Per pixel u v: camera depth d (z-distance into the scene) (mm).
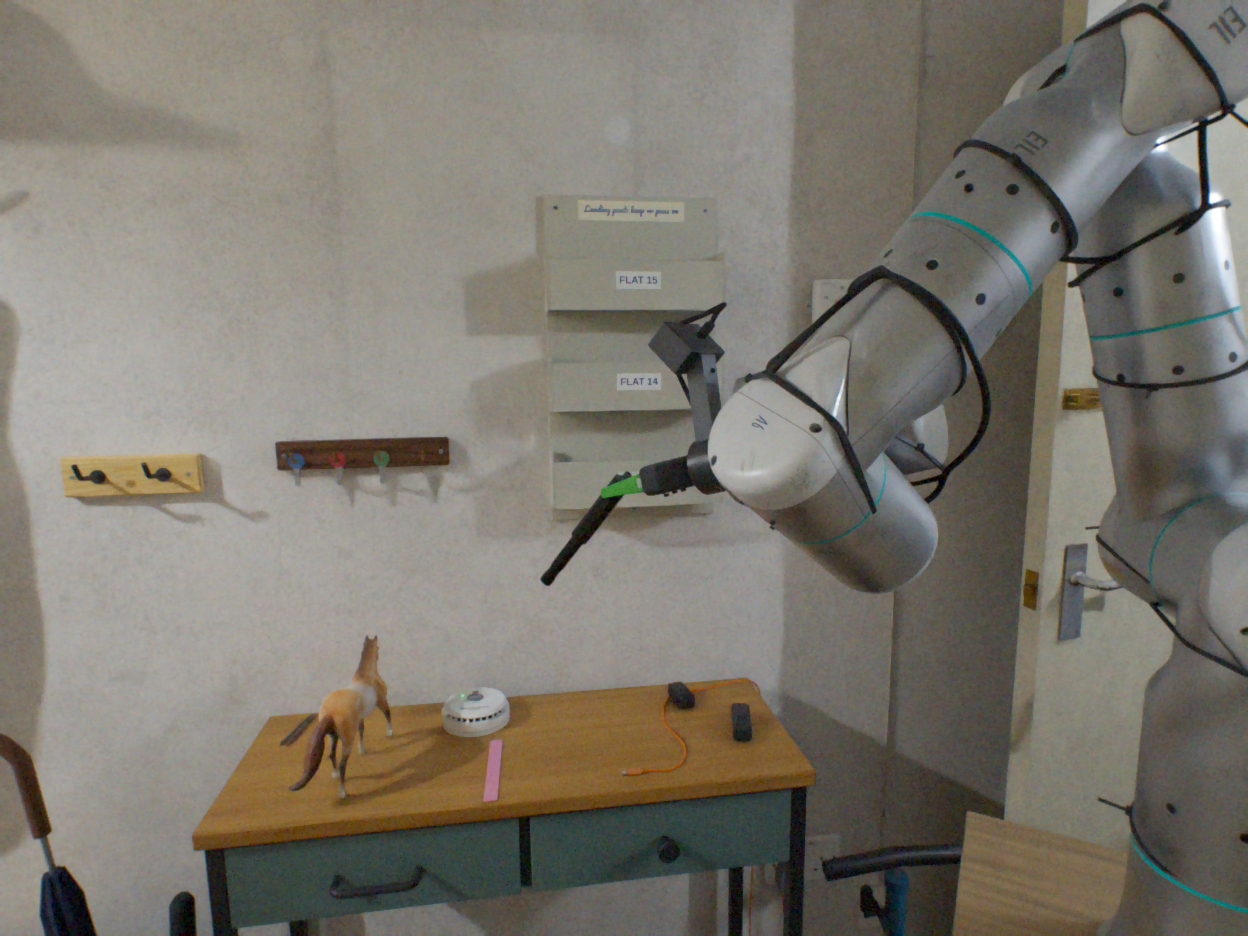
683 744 1075
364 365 1144
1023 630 1172
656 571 1269
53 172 1040
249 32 1053
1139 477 622
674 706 1197
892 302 501
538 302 1171
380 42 1081
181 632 1159
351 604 1195
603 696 1234
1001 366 1314
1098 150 489
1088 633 1180
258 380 1123
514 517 1216
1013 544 1372
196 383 1110
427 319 1148
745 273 1217
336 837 924
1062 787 1211
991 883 754
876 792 1404
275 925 1254
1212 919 569
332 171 1096
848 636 1346
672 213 1176
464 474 1193
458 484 1194
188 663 1168
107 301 1074
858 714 1373
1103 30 520
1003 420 1331
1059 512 1123
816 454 476
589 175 1155
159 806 1194
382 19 1077
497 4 1098
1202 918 573
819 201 1219
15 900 1180
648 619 1279
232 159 1073
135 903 1211
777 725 1133
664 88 1154
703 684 1275
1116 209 575
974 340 502
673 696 1196
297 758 1053
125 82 1038
